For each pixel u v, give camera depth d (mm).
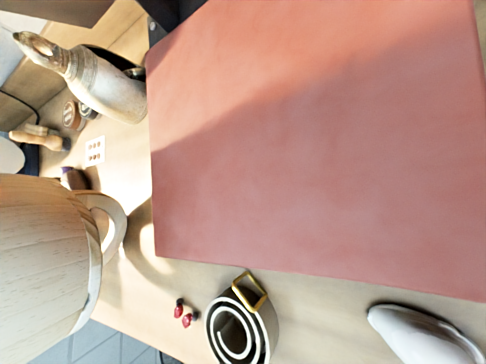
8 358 175
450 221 117
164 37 269
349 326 175
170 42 261
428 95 125
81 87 287
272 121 179
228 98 206
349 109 146
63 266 193
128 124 375
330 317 183
